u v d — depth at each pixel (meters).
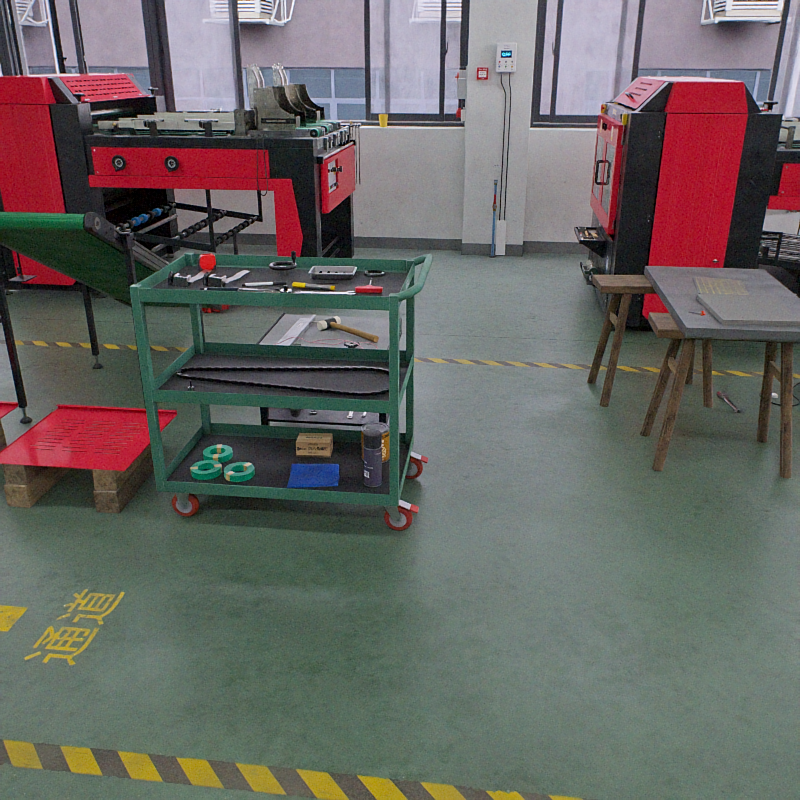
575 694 2.102
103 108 6.247
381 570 2.611
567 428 3.624
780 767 1.887
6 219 3.114
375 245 7.083
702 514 2.939
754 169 4.428
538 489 3.107
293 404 2.630
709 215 4.529
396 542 2.763
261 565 2.635
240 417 3.726
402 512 2.791
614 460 3.334
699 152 4.407
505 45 6.123
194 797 1.806
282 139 4.990
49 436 3.126
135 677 2.156
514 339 4.780
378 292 2.633
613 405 3.867
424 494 3.069
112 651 2.251
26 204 5.310
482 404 3.874
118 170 5.102
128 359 4.444
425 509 2.967
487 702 2.075
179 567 2.624
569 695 2.099
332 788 1.828
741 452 3.406
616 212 4.750
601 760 1.904
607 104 5.409
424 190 6.852
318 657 2.230
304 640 2.295
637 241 4.653
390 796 1.808
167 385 2.810
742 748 1.939
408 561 2.658
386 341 3.346
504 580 2.562
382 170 6.829
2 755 1.912
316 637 2.307
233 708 2.054
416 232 7.000
